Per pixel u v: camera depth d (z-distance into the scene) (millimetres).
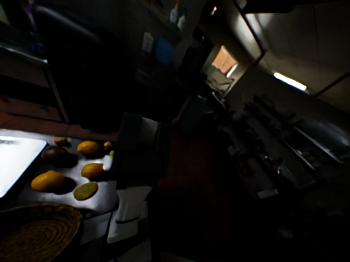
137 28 1113
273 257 1627
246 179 2249
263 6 1715
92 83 915
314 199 1764
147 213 413
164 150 186
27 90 1025
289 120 2095
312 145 1878
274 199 2168
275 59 3006
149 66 1410
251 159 2757
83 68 812
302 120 2041
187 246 1123
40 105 1020
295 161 2035
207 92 5424
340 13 1136
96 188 382
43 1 854
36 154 348
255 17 2138
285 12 1481
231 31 3554
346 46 1371
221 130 3145
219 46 3937
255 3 1841
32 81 862
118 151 144
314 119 1907
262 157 1960
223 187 2032
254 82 3024
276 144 2340
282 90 2403
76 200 342
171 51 1219
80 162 410
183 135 2425
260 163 2558
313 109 1937
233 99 3588
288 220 1588
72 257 275
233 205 1871
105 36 799
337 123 1686
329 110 1776
